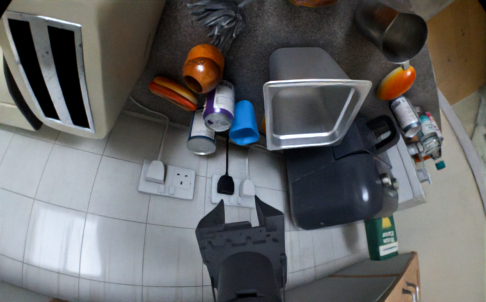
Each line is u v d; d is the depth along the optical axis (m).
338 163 0.357
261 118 0.489
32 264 0.171
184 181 0.442
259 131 0.547
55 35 0.079
